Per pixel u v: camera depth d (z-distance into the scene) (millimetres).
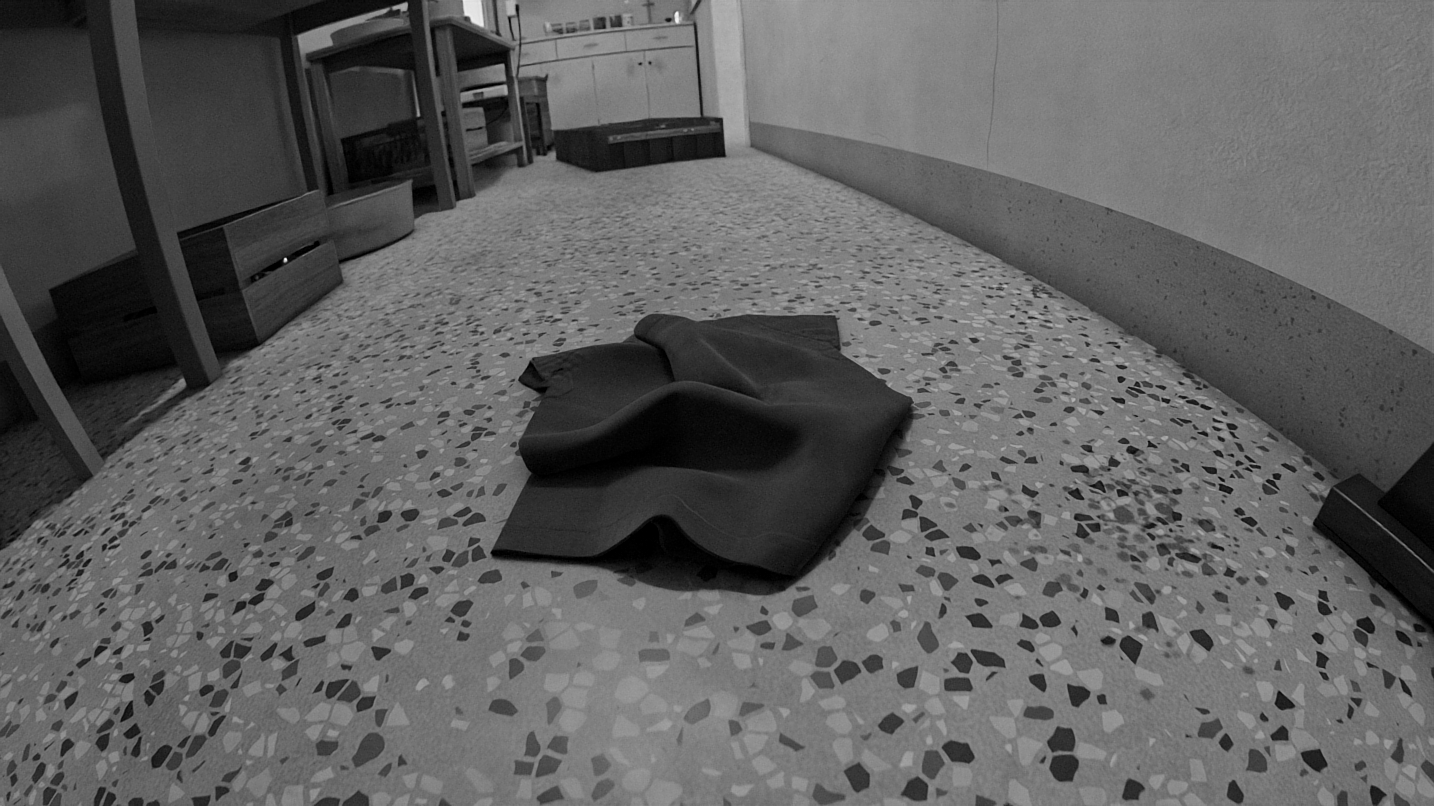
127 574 293
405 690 235
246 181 1268
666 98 4144
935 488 342
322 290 883
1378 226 228
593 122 4173
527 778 199
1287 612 208
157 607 269
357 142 1857
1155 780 162
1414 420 217
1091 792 166
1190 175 403
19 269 572
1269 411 354
